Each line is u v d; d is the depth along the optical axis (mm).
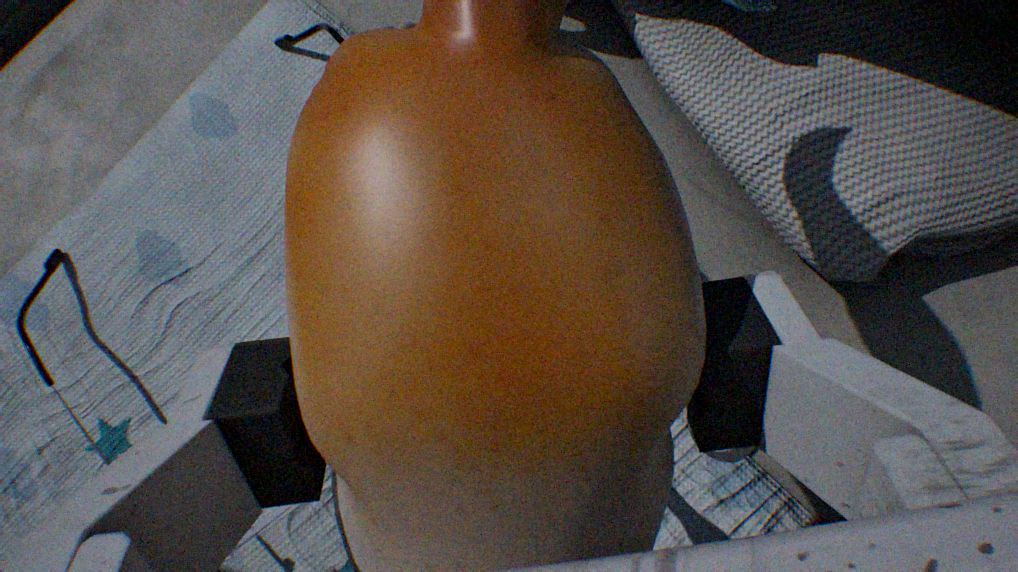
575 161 74
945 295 227
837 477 82
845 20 232
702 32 230
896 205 204
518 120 73
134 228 260
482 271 70
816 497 221
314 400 77
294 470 90
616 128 78
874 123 212
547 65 77
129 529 74
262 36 268
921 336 226
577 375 71
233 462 88
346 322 73
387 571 87
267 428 86
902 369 225
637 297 74
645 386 74
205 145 263
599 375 72
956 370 223
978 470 63
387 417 72
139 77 273
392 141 73
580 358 71
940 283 228
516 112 73
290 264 78
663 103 248
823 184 209
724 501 223
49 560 67
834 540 52
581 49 83
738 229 238
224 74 267
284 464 89
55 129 273
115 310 256
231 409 85
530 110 74
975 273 227
